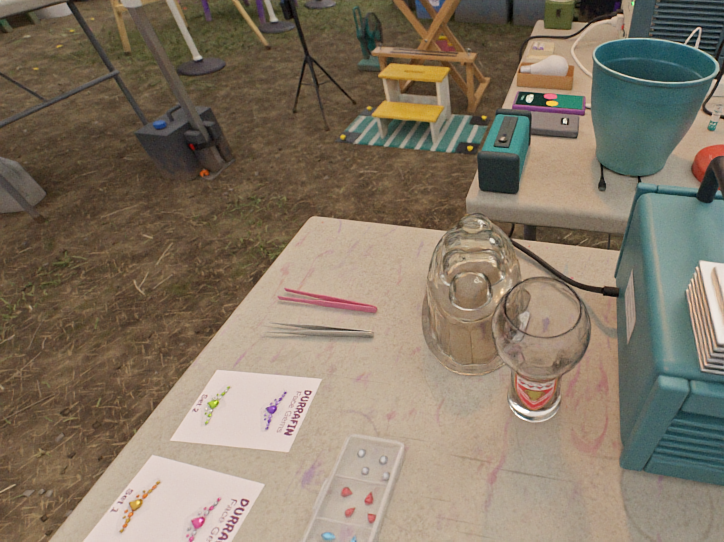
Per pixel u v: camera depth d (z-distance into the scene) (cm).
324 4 414.3
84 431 111.1
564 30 126.0
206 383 41.5
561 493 34.6
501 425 38.7
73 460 105.8
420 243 56.5
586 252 55.5
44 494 100.3
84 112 245.7
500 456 36.7
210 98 260.8
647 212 38.4
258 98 261.3
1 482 102.1
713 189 38.3
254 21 376.0
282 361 43.3
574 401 40.4
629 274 40.2
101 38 342.9
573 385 41.6
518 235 169.3
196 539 32.1
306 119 241.2
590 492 34.7
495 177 62.8
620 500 34.3
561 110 84.5
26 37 343.0
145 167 203.5
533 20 372.6
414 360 43.5
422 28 230.7
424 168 204.7
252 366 42.9
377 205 182.9
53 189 189.8
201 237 166.9
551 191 65.5
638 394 30.9
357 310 48.1
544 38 120.3
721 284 26.8
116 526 32.6
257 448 36.9
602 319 47.6
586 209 62.5
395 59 312.8
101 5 416.3
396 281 51.5
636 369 32.5
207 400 40.0
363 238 57.1
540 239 167.7
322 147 218.4
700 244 35.1
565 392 41.1
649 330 30.0
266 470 35.7
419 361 43.4
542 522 33.1
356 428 38.3
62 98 172.1
